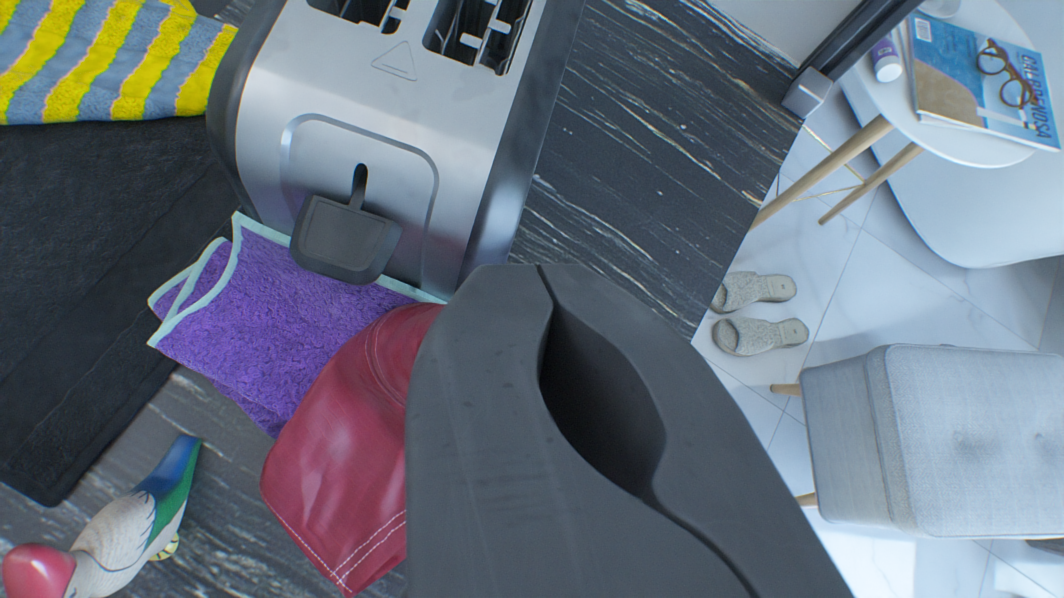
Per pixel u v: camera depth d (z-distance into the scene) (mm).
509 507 82
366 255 233
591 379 127
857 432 1038
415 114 227
